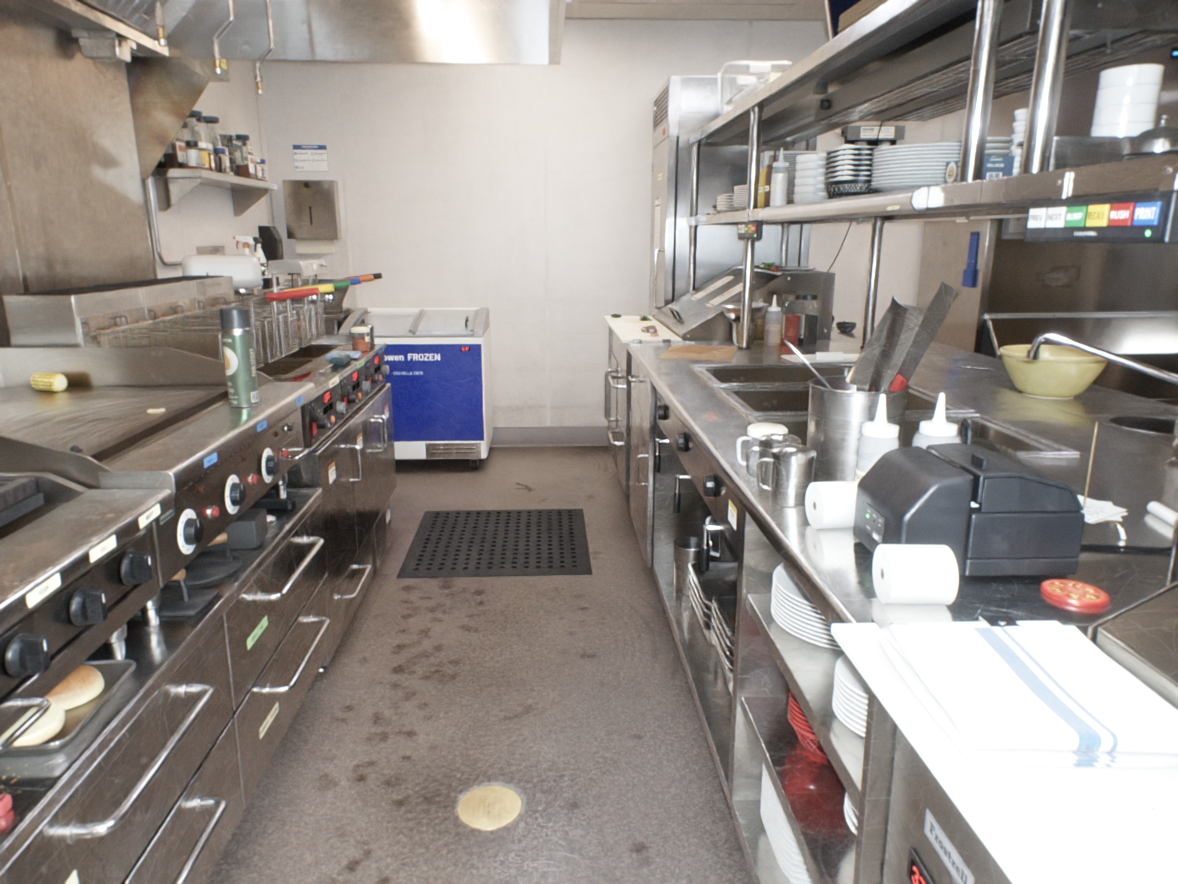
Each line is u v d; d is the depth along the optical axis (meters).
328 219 4.968
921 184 1.902
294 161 4.973
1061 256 4.488
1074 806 0.646
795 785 1.436
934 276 5.042
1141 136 1.186
